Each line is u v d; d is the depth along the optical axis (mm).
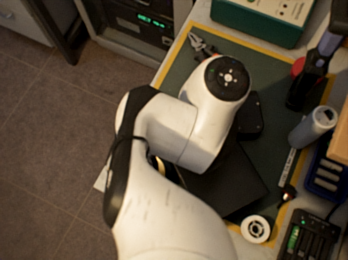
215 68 441
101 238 1528
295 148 774
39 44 1882
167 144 462
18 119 1734
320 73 633
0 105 1763
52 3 1499
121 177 329
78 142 1684
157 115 453
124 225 303
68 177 1626
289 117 800
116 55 1847
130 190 316
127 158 353
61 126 1715
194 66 853
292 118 799
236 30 885
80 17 1719
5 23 1637
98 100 1759
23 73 1823
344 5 487
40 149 1677
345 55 851
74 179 1622
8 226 1557
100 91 1776
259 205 733
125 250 283
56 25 1523
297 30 769
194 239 264
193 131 459
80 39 1887
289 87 826
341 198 713
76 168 1640
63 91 1781
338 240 706
